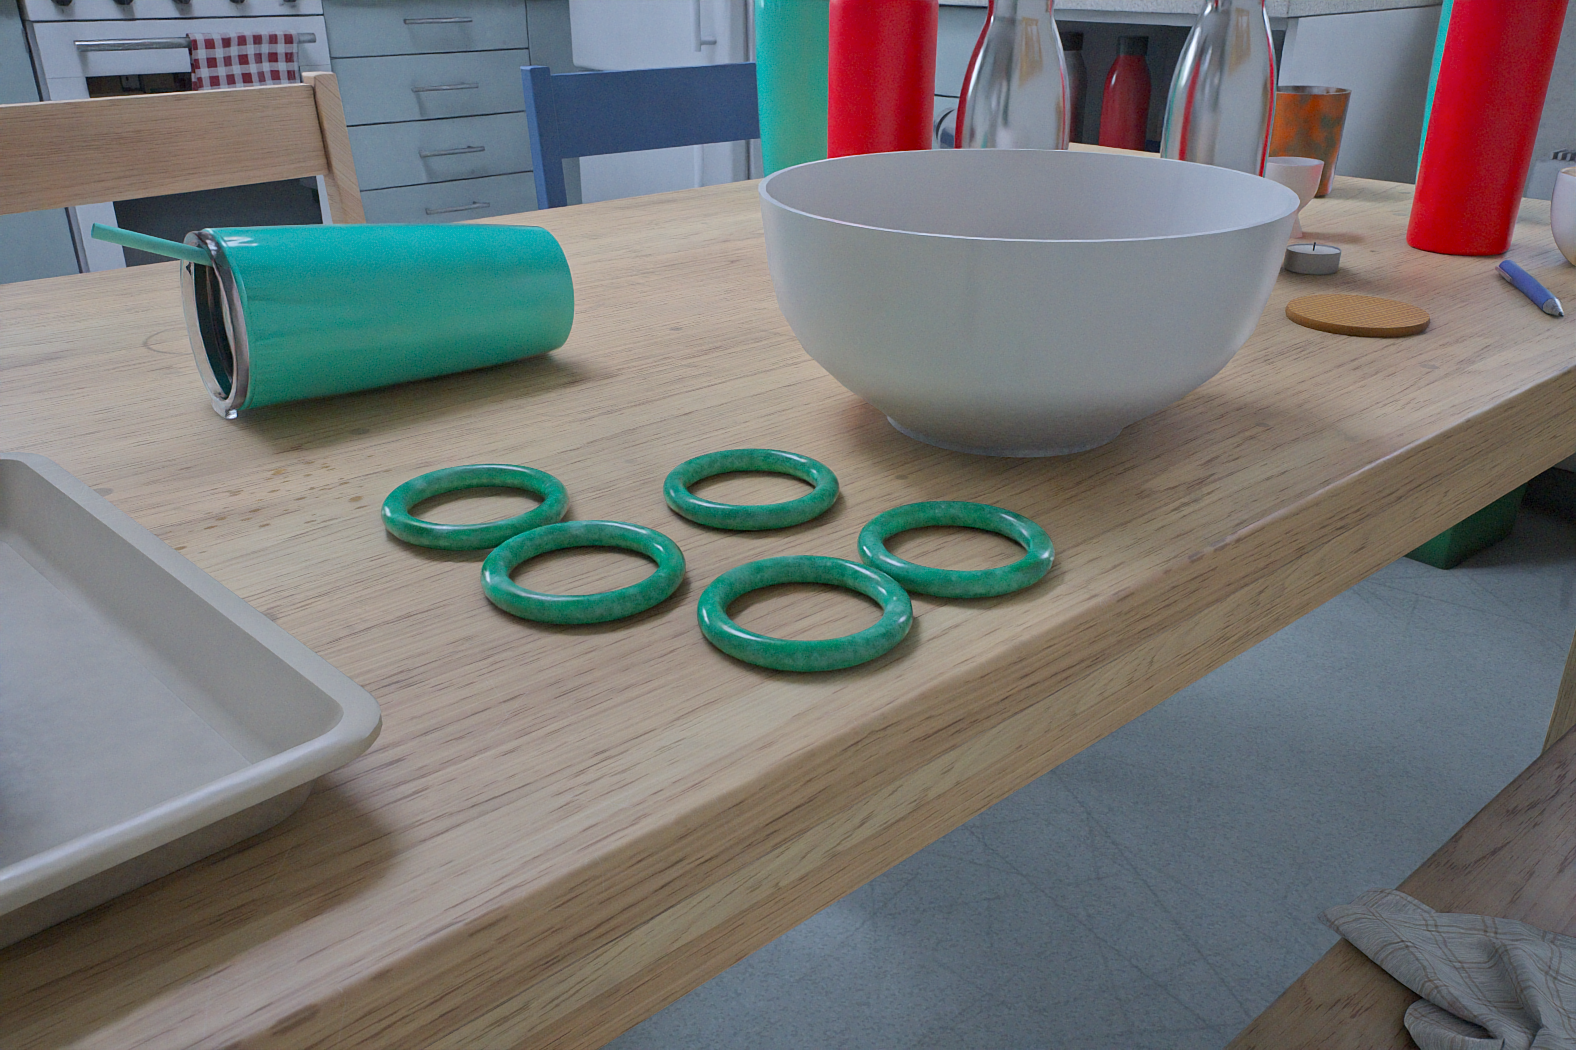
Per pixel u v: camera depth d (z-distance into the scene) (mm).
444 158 3233
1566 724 1254
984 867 1513
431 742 401
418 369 697
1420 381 727
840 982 1347
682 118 1610
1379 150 2288
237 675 403
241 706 399
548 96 1491
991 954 1384
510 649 453
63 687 425
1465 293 905
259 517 556
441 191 3253
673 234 1090
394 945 320
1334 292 909
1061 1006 1318
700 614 459
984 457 621
